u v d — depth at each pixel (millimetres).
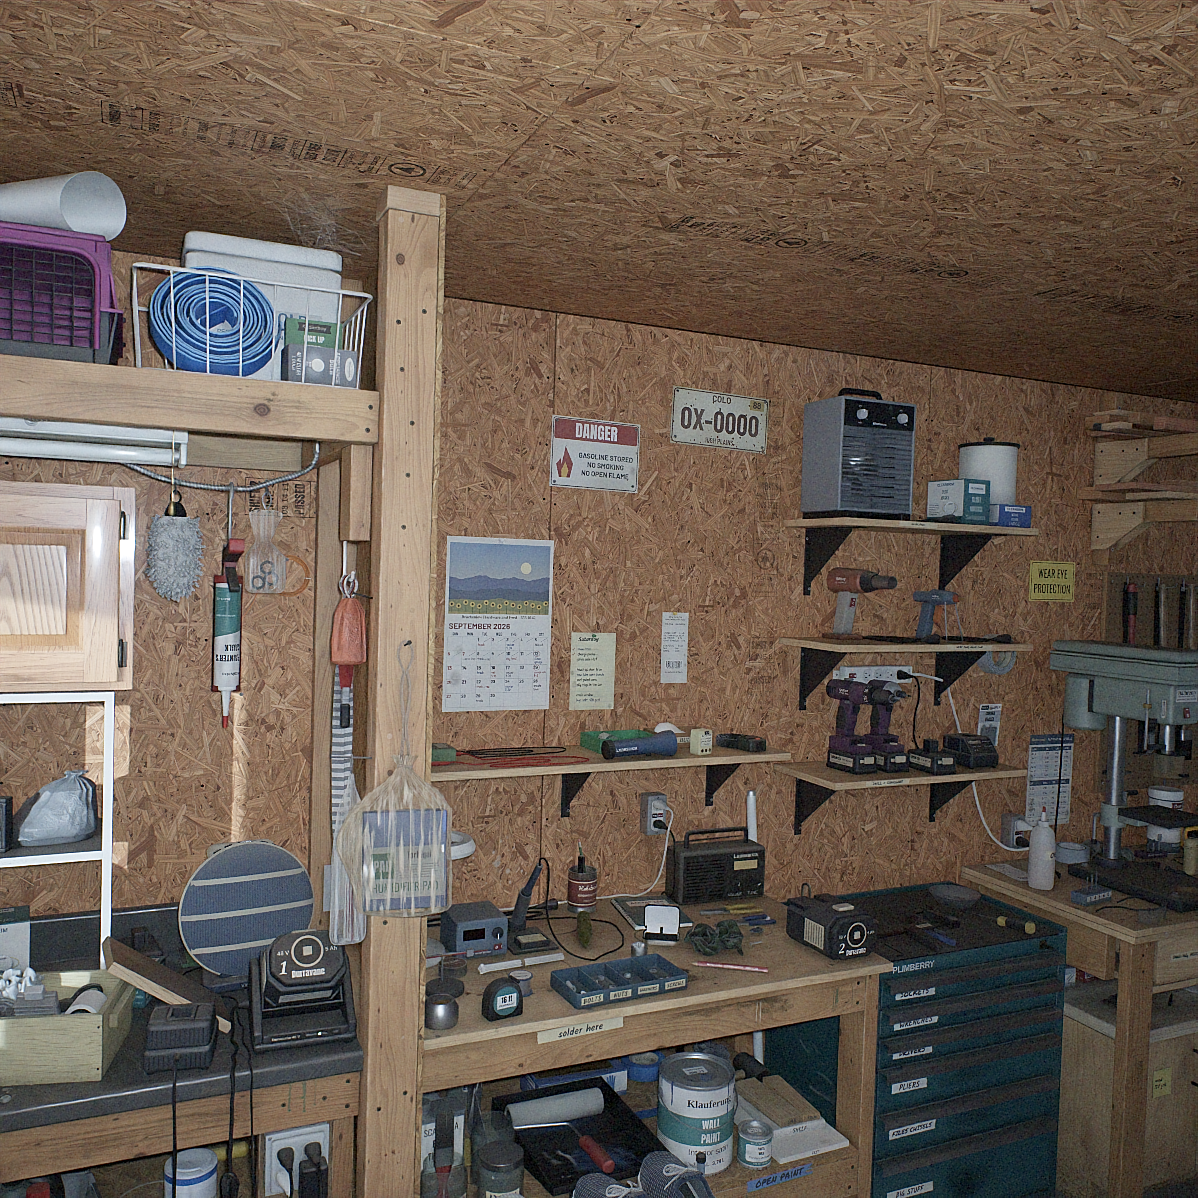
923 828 3184
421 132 1544
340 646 1840
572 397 2639
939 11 1168
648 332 2721
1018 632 3314
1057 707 3401
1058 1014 2752
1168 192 1687
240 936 2085
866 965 2316
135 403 1639
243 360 1764
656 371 2736
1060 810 3424
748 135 1519
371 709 1824
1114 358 2954
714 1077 2283
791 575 2941
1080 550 3414
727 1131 2250
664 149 1579
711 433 2812
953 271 2162
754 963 2307
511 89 1395
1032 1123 2753
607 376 2677
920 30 1210
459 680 2544
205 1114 1752
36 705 2166
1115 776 3153
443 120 1500
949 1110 2605
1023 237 1933
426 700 1824
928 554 3147
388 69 1349
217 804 2324
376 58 1320
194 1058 1742
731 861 2729
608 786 2729
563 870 2685
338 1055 1826
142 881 2266
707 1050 2742
